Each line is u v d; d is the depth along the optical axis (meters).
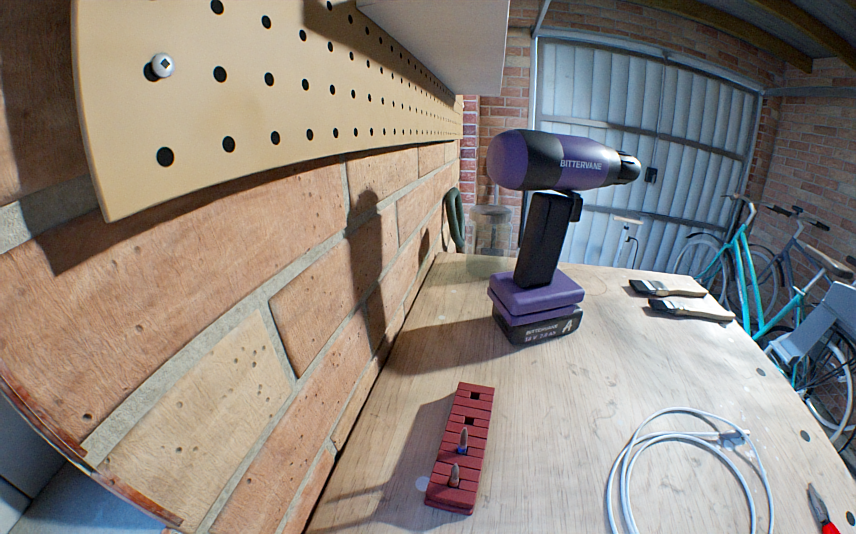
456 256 0.589
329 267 0.196
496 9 0.133
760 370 0.238
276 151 0.100
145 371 0.067
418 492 0.188
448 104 0.463
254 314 0.128
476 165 1.714
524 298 0.310
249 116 0.081
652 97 1.463
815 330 0.514
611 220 2.001
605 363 0.304
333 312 0.206
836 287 0.410
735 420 0.191
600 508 0.159
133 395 0.062
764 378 0.225
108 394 0.052
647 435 0.205
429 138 0.352
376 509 0.174
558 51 1.495
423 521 0.166
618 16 1.191
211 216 0.095
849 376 0.339
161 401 0.073
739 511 0.112
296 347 0.162
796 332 0.613
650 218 1.880
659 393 0.251
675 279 0.485
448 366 0.317
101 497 0.057
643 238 1.994
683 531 0.120
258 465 0.122
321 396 0.193
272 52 0.081
